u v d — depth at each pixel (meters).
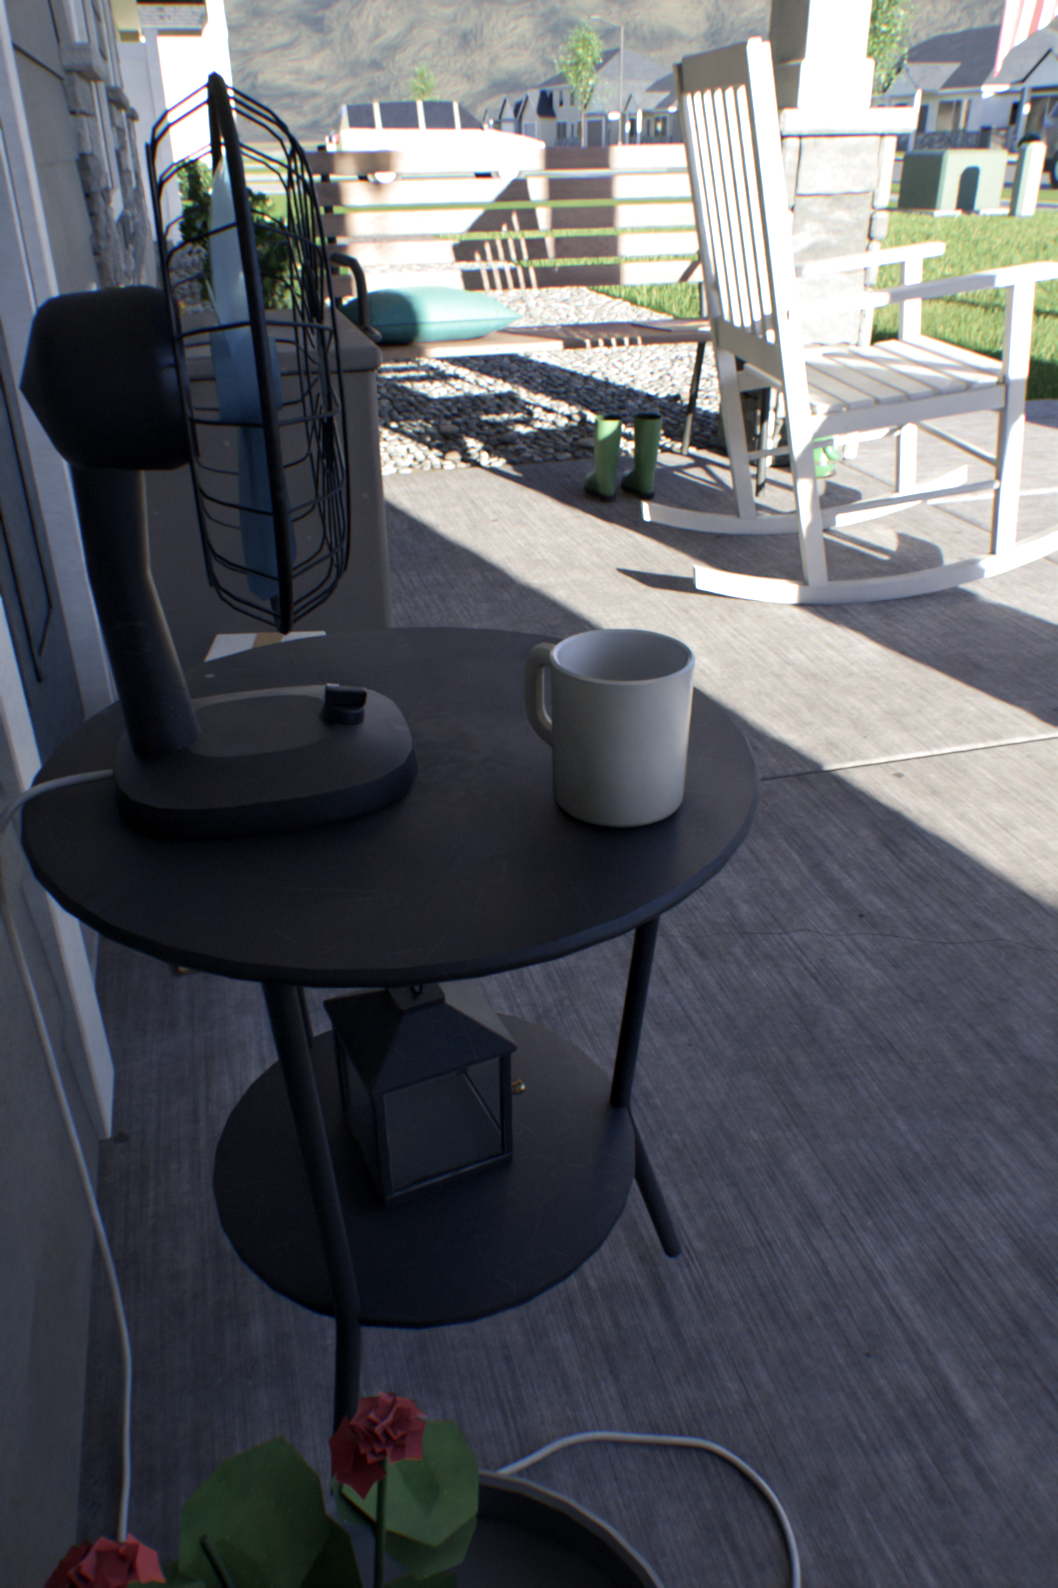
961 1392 0.989
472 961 0.590
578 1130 0.968
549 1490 0.620
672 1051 1.362
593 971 1.495
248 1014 1.430
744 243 2.475
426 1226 0.884
